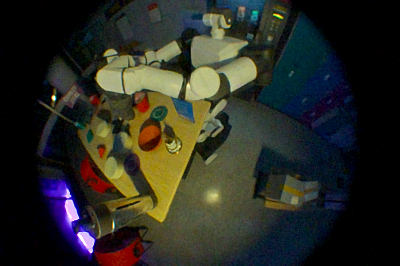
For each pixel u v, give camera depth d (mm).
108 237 554
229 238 818
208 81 192
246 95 1461
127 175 347
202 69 175
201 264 652
